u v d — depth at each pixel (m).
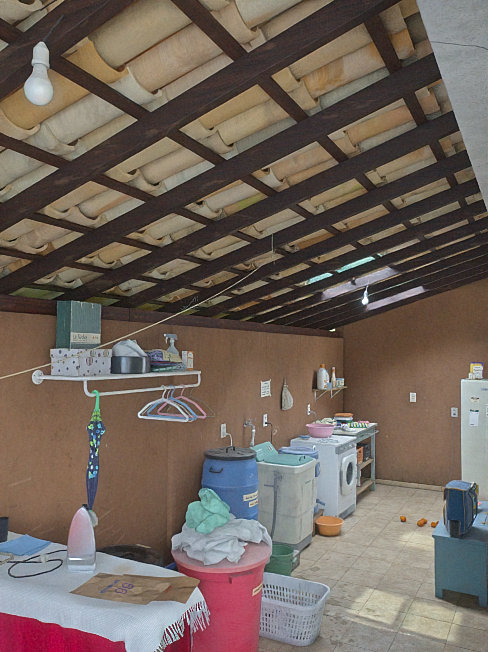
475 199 3.921
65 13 1.341
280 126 2.284
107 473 3.565
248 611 2.944
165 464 4.122
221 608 2.883
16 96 1.737
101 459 3.518
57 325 3.114
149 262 3.163
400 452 7.534
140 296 3.844
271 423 5.779
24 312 3.078
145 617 1.934
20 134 1.827
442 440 7.291
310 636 3.434
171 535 4.132
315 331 7.145
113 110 1.846
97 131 2.033
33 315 3.056
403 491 7.252
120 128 2.000
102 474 3.524
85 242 2.685
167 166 2.343
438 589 4.121
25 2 1.428
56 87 1.688
